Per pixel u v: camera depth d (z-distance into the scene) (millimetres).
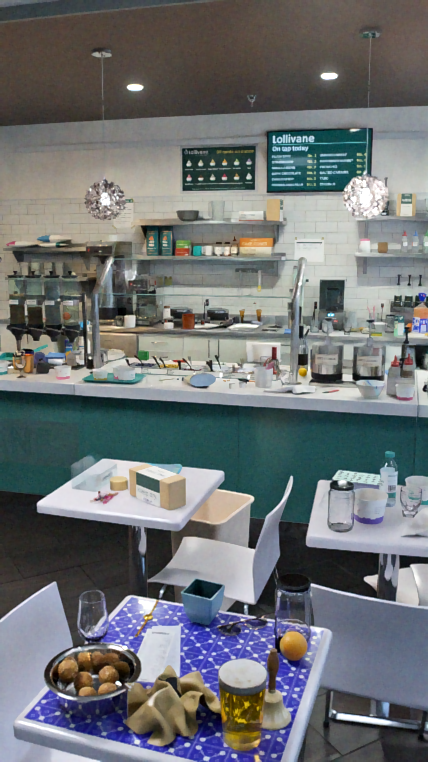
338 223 6554
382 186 4010
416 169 6280
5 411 4514
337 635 2001
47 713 1451
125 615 1840
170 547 4016
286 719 1421
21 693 1783
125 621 1811
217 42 4165
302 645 1614
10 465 4584
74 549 3986
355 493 2505
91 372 4535
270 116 6532
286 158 6507
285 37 4054
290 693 1519
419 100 5912
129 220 7098
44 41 4112
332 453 3983
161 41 4139
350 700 2623
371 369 4159
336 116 6375
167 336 6552
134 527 2812
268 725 1405
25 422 4489
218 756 1330
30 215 7383
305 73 4964
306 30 3911
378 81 5201
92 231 7230
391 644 1931
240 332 6339
